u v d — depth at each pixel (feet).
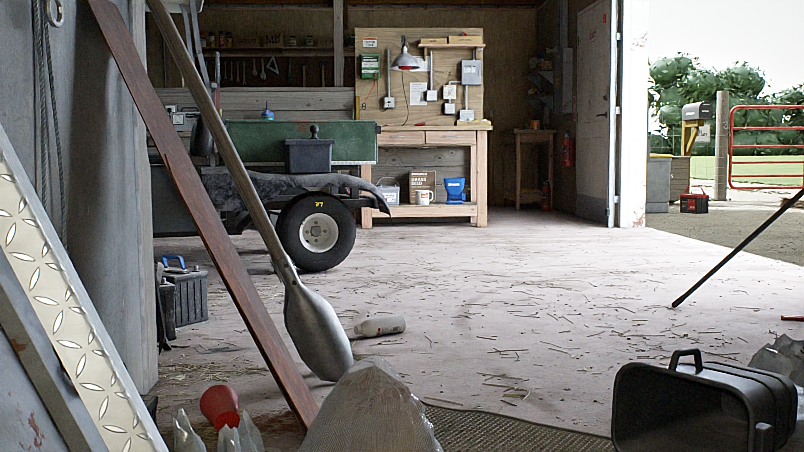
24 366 3.645
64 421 3.695
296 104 23.619
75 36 5.391
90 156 5.666
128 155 6.604
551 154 29.028
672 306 10.738
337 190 16.814
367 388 4.286
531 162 32.286
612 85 21.736
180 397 6.905
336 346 7.246
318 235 14.224
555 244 18.193
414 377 7.468
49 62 4.843
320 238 14.308
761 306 10.709
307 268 13.966
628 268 14.336
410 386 7.180
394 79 23.654
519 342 8.811
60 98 5.106
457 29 23.624
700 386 5.994
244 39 30.563
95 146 5.777
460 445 5.664
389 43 23.548
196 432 6.018
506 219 25.168
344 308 10.849
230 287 5.640
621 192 21.841
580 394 6.893
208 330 9.551
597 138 23.942
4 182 2.422
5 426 3.278
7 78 4.333
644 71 21.685
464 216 24.225
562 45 27.263
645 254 16.214
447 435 5.876
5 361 3.505
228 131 13.964
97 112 5.830
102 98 5.948
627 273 13.746
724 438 5.737
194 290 9.893
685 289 12.093
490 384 7.192
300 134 14.344
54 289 2.462
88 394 2.487
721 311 10.403
